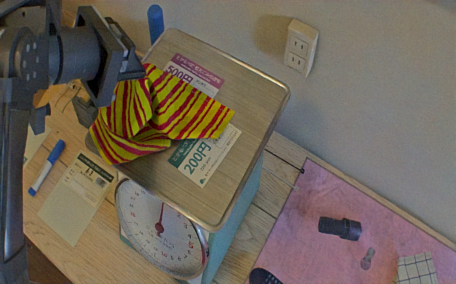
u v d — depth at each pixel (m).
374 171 0.881
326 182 0.915
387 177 0.868
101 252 0.825
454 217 0.810
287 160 0.941
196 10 0.884
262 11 0.781
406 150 0.784
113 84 0.499
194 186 0.600
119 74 0.508
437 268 0.814
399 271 0.802
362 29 0.673
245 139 0.640
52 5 0.407
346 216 0.876
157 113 0.646
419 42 0.617
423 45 0.616
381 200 0.896
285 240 0.848
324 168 0.932
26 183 0.894
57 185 0.894
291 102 0.901
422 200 0.843
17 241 0.377
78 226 0.850
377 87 0.733
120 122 0.622
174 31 0.748
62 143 0.930
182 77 0.695
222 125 0.648
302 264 0.824
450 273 0.807
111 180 0.905
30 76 0.371
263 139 0.638
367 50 0.694
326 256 0.832
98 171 0.915
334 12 0.686
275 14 0.767
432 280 0.799
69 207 0.870
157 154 0.624
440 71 0.624
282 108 0.669
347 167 0.928
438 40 0.591
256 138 0.641
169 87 0.655
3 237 0.342
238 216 0.793
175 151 0.626
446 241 0.845
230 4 0.816
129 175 0.604
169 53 0.722
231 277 0.810
